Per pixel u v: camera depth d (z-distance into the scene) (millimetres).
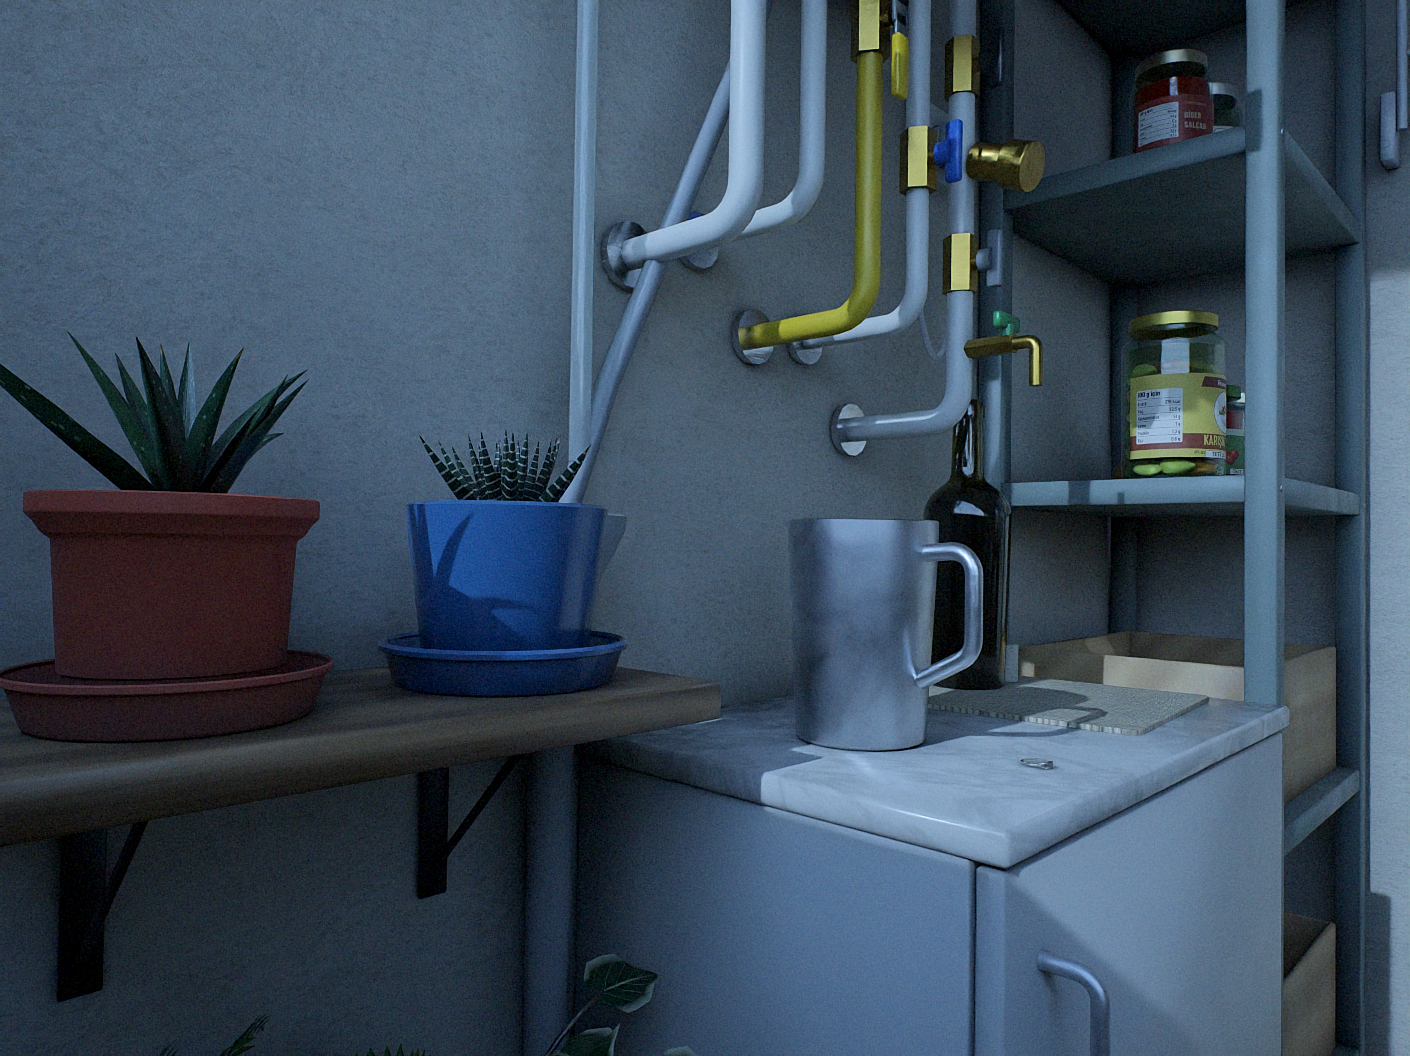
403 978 621
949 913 503
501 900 675
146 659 385
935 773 597
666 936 650
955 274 876
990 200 1165
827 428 954
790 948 575
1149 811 632
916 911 516
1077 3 1342
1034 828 497
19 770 329
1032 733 730
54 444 484
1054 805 527
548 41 708
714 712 560
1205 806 717
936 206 1108
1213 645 1343
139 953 510
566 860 661
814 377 939
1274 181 951
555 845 655
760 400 880
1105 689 937
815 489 940
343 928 592
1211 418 1051
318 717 434
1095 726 745
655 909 658
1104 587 1463
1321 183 1096
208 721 384
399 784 619
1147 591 1487
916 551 658
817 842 564
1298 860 1336
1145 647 1407
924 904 513
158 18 519
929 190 833
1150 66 1084
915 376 1074
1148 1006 629
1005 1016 484
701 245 694
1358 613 1245
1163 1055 649
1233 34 1423
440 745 430
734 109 665
